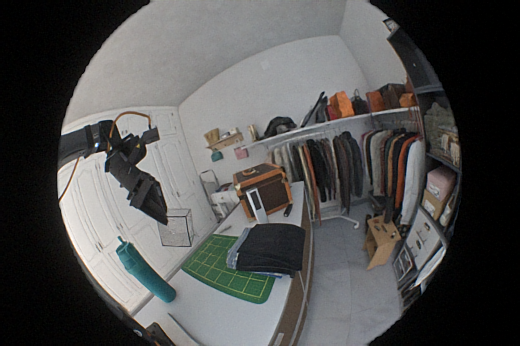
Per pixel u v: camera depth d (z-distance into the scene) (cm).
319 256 109.2
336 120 105.7
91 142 7.0
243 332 10.3
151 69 75.7
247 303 18.6
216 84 171.0
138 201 16.2
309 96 138.4
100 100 40.3
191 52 88.2
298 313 27.3
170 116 192.1
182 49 75.5
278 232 34.2
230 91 168.8
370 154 105.8
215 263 34.2
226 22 59.2
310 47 108.2
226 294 21.8
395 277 31.4
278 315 14.0
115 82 44.5
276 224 38.6
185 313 13.8
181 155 211.2
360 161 96.3
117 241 68.5
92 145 7.5
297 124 156.4
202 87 180.0
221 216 260.7
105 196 71.1
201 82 167.8
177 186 192.5
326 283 74.2
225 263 33.6
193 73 133.3
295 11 48.5
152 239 122.4
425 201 24.4
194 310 15.6
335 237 124.2
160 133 171.1
